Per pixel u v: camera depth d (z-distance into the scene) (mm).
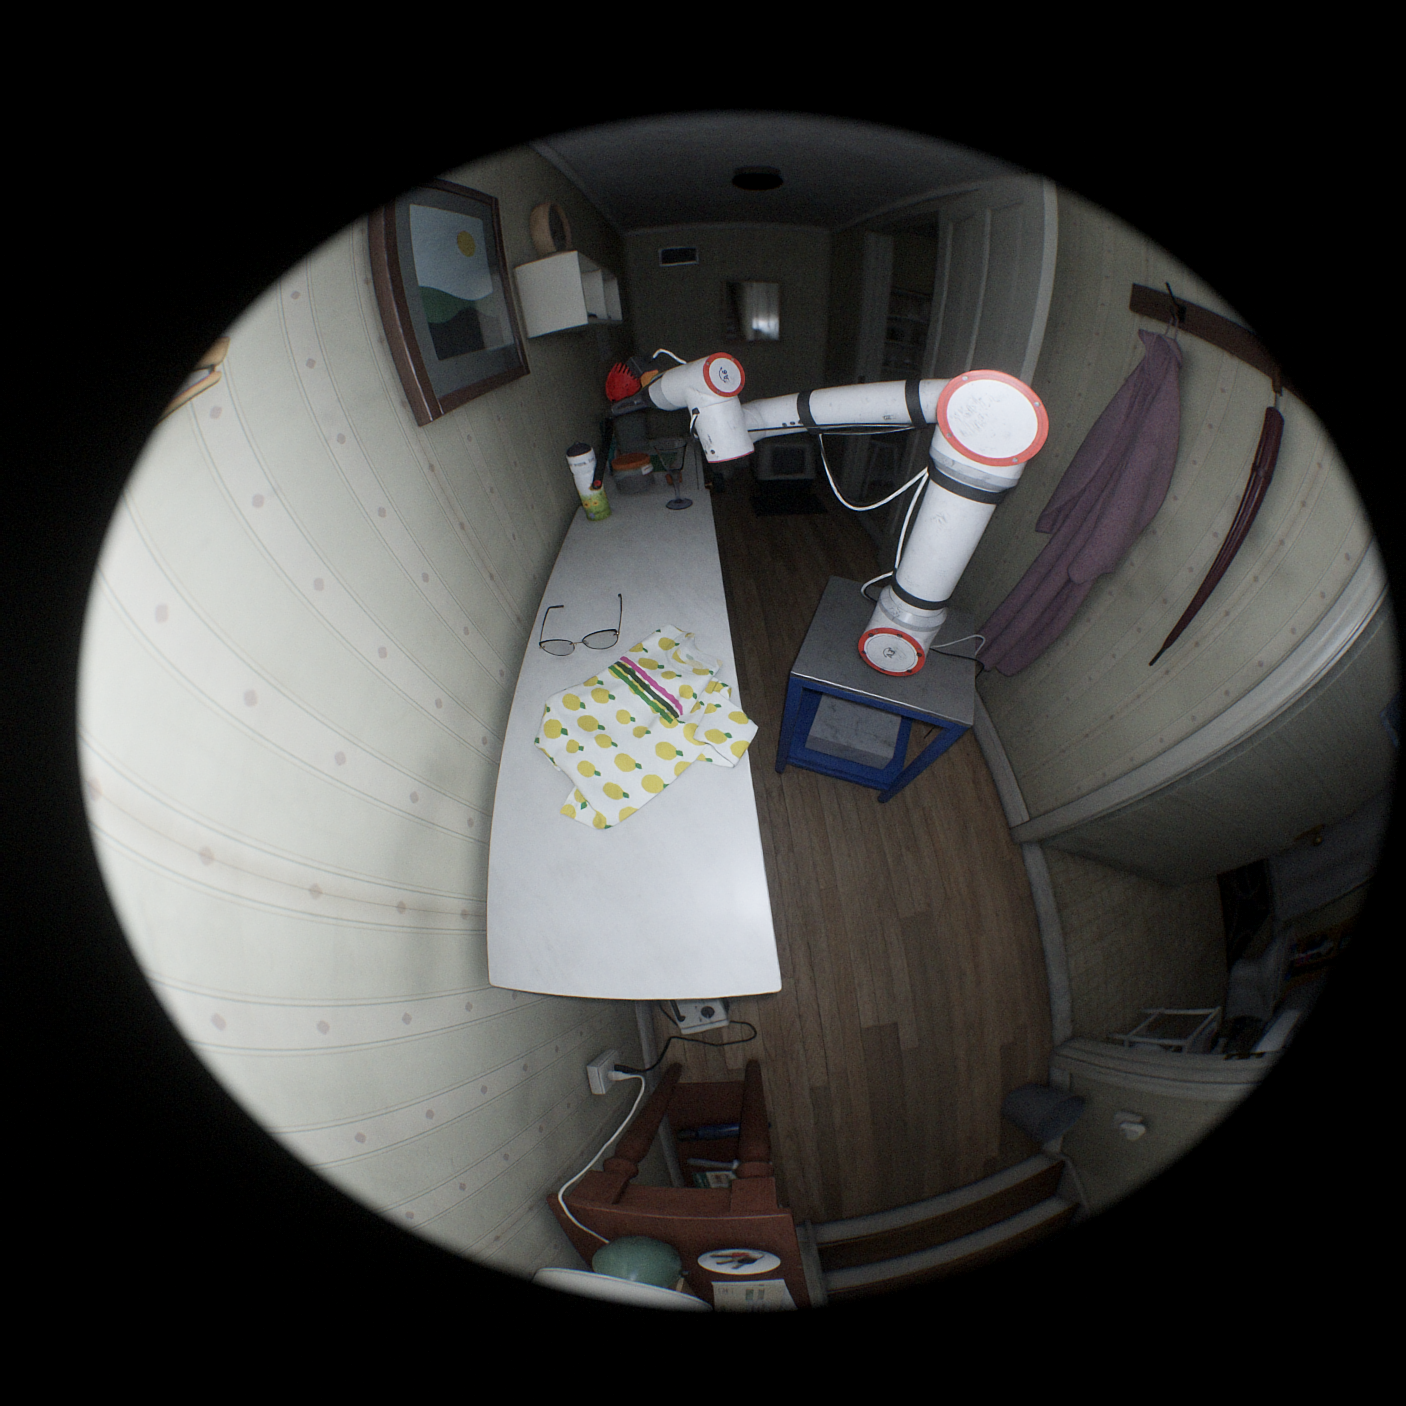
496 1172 121
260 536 124
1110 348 297
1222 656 377
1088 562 610
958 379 239
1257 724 311
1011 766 1174
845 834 1198
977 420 267
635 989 341
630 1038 709
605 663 586
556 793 471
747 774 483
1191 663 463
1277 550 175
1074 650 835
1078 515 624
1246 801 422
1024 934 951
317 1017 101
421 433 293
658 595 669
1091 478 515
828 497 2395
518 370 447
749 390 2107
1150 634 569
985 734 1304
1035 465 769
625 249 950
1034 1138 335
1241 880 772
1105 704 743
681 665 561
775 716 1446
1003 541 1031
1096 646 751
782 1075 769
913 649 590
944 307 665
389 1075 127
